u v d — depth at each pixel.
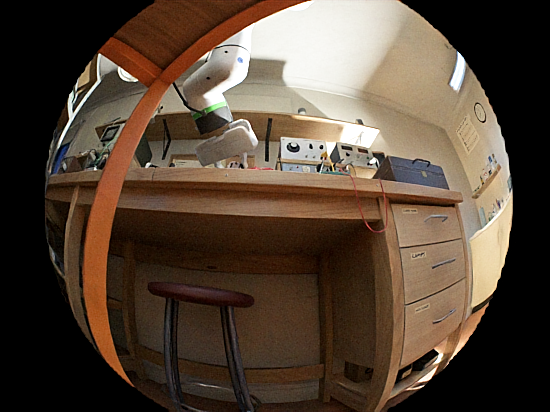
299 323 0.954
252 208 0.516
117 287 0.860
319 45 1.468
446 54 1.003
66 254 0.330
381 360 0.389
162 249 0.968
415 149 1.711
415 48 1.209
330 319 0.874
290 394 0.719
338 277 0.890
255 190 0.536
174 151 1.328
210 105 0.534
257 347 0.869
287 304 0.996
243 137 0.579
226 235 0.804
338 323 0.811
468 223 1.425
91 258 0.129
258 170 0.519
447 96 1.623
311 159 1.063
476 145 1.485
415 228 0.540
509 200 0.575
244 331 0.903
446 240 0.537
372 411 0.233
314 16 1.174
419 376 0.316
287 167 1.007
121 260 0.943
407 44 1.207
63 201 0.413
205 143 0.612
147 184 0.491
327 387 0.657
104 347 0.084
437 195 0.579
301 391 0.734
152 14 0.134
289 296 1.017
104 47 0.114
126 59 0.189
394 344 0.375
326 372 0.732
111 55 0.157
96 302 0.113
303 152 1.079
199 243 0.895
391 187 0.555
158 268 0.977
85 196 0.450
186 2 0.144
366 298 0.632
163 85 0.260
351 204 0.557
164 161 1.283
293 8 0.511
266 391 0.722
